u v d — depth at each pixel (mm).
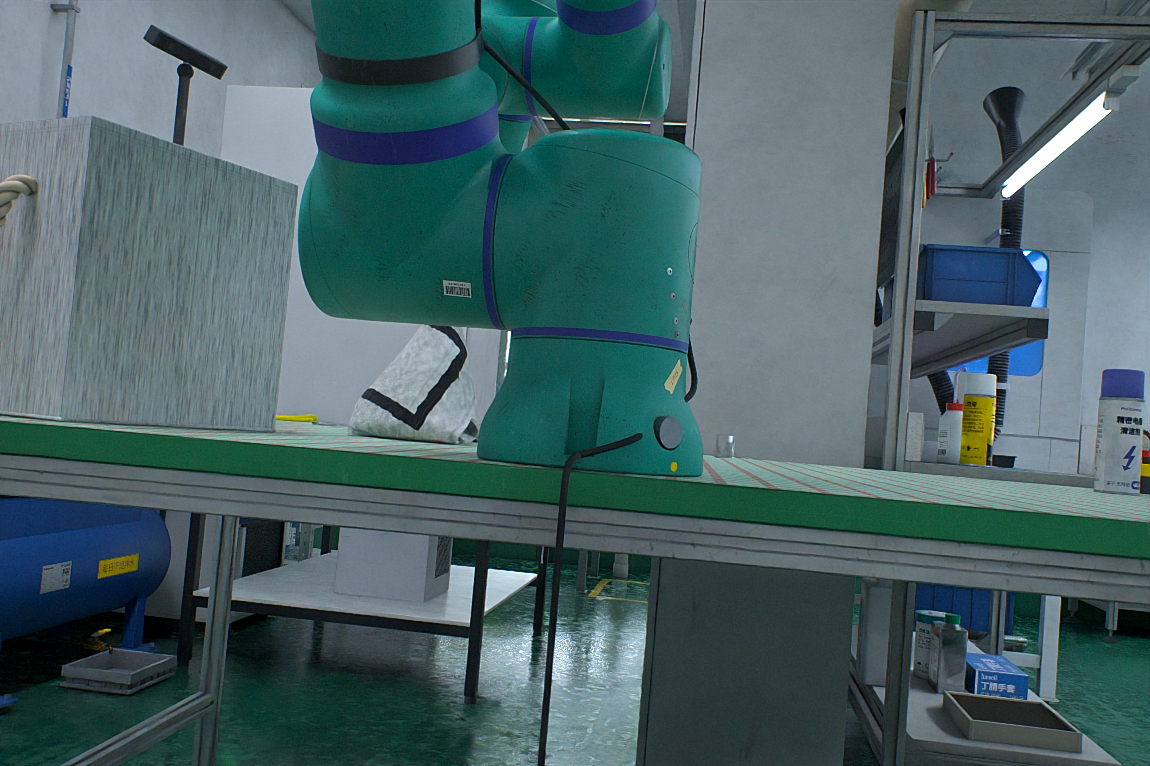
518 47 1061
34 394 967
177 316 1055
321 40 842
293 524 5123
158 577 3290
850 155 2213
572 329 864
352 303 937
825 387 2192
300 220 911
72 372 956
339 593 3316
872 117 2211
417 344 1318
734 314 2227
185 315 1064
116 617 3683
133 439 860
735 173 2244
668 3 4443
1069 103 2625
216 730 2149
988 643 3420
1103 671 4315
